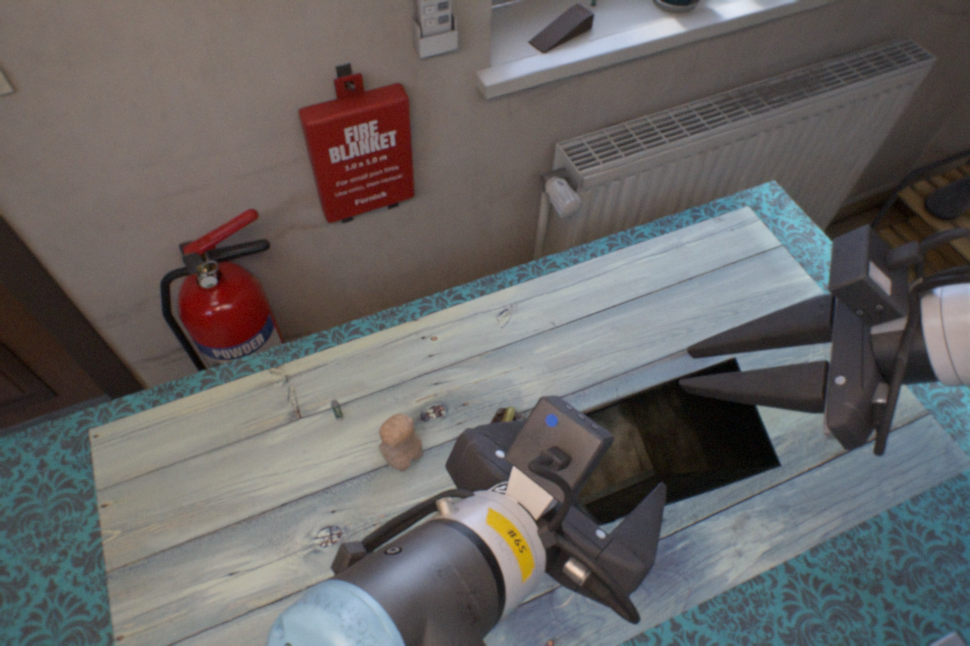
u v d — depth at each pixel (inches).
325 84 41.10
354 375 37.46
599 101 52.51
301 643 10.41
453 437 35.51
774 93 55.83
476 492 14.96
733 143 55.68
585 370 37.97
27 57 32.97
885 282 15.21
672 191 57.15
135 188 41.07
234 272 45.08
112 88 35.86
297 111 41.73
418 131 47.08
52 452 34.56
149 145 39.28
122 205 41.60
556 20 47.10
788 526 33.25
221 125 40.26
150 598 30.71
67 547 31.92
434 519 13.66
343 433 35.49
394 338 38.88
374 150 44.05
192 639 29.80
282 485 33.84
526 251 64.15
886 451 35.60
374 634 10.29
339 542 32.32
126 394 54.72
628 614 14.44
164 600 30.68
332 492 33.69
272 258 50.58
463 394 36.95
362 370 37.65
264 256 50.07
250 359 37.91
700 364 38.36
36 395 61.92
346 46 39.75
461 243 58.94
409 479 34.17
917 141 81.56
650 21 48.66
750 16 49.74
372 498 33.57
